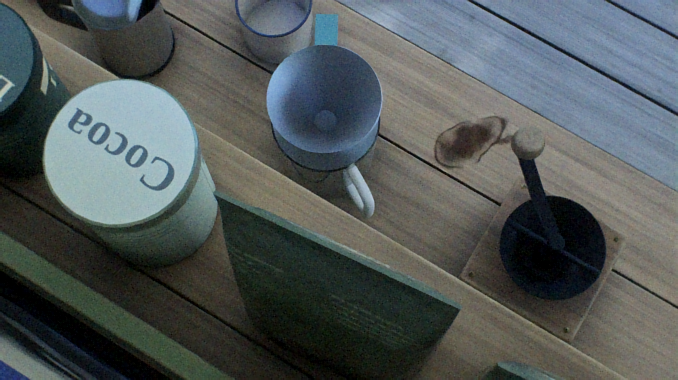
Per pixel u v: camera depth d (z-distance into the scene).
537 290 1.078
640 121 2.190
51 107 0.681
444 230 1.230
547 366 0.695
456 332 0.702
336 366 0.664
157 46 1.231
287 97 1.097
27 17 1.307
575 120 2.192
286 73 1.088
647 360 1.188
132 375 2.020
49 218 0.725
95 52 1.294
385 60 1.288
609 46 2.235
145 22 1.164
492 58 2.230
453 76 1.281
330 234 0.720
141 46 1.203
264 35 1.207
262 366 0.697
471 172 1.249
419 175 1.248
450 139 1.260
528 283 1.086
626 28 2.246
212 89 1.280
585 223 1.094
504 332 0.701
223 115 1.271
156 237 0.642
